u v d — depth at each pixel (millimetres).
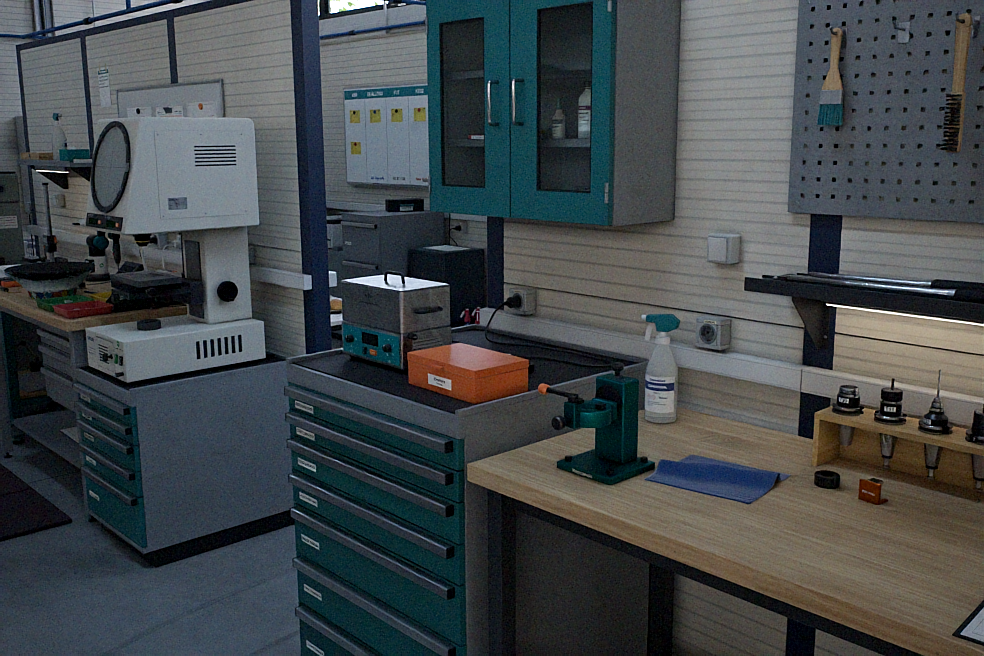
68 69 5539
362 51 7888
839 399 2037
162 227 3554
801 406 2348
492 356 2317
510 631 2155
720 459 2112
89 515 4072
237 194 3739
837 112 2122
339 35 7984
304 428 2554
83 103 5443
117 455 3656
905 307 1932
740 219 2403
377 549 2401
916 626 1389
